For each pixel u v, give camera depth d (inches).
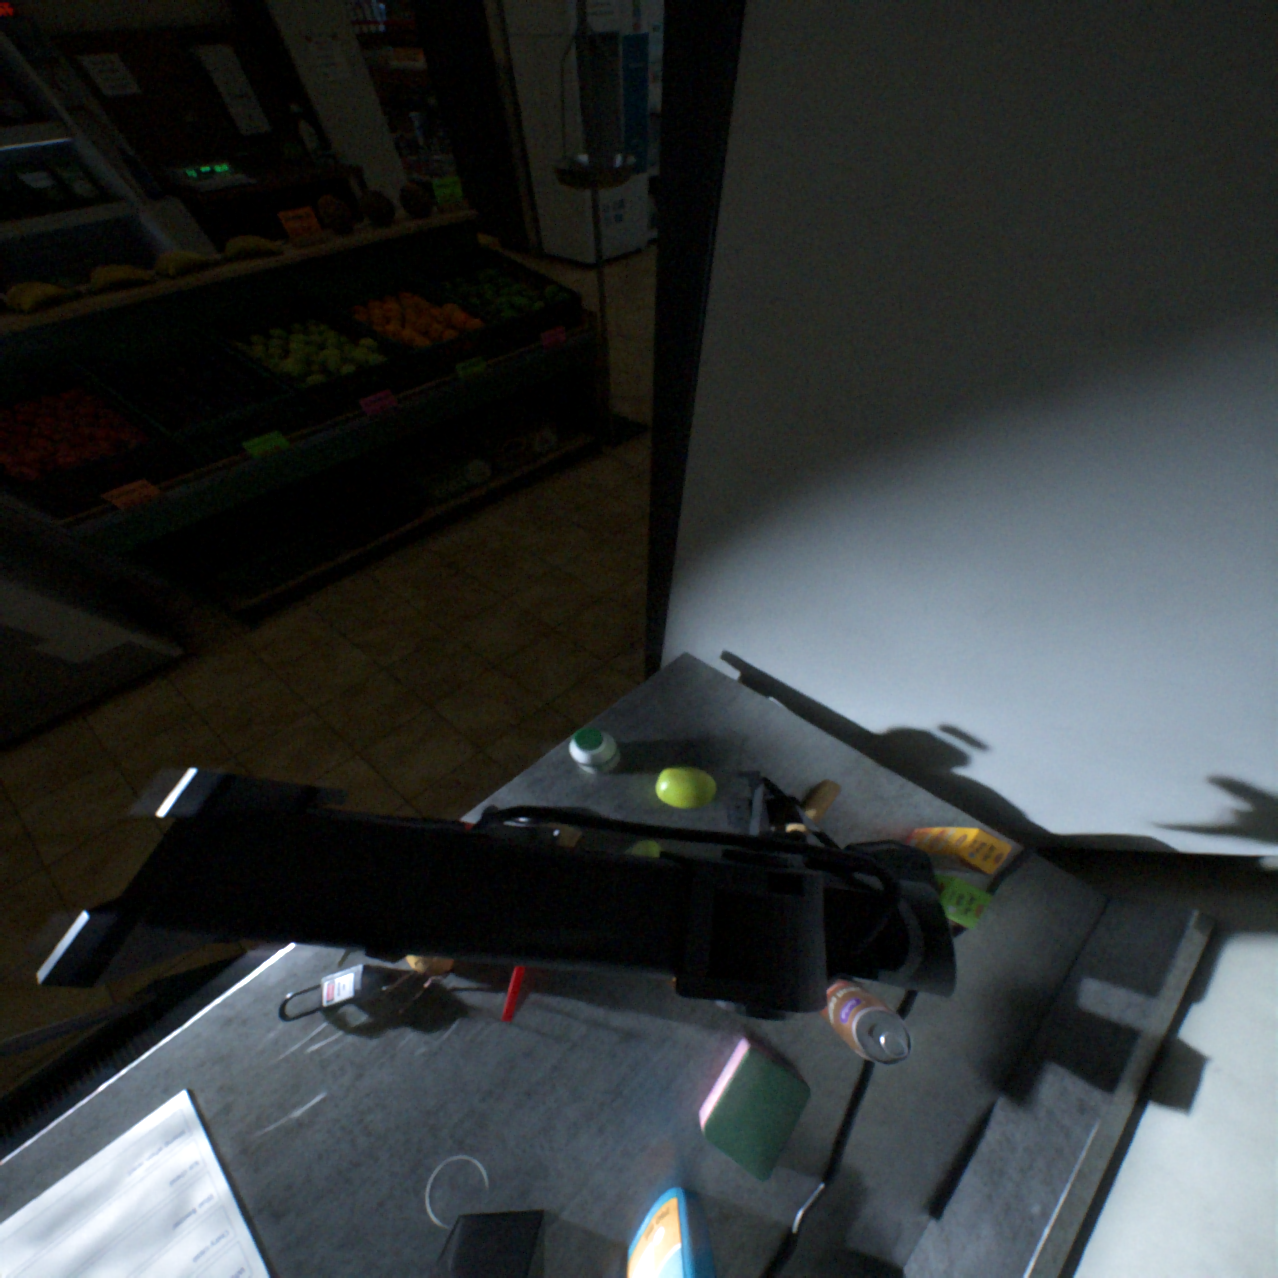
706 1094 16.89
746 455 15.41
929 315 9.54
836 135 8.33
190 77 100.49
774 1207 15.30
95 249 107.72
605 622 70.91
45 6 86.18
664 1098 16.87
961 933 19.26
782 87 8.27
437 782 57.40
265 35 99.42
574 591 74.69
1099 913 19.73
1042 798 20.37
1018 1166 14.44
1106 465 9.69
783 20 7.67
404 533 79.39
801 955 6.72
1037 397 9.51
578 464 94.23
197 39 97.75
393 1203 15.60
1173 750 14.22
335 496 82.58
